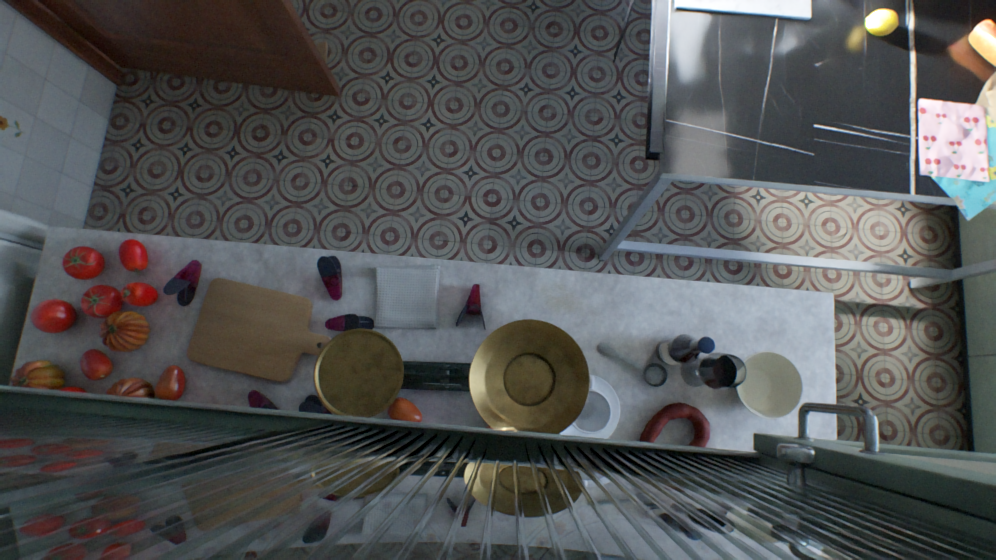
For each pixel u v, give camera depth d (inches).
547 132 85.03
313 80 81.64
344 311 44.83
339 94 85.39
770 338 44.68
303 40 71.46
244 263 45.51
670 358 40.93
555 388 37.12
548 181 83.56
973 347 74.50
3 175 68.50
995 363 70.91
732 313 45.03
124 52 81.25
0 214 44.45
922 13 48.60
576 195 83.18
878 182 45.66
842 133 46.44
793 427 43.40
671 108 46.75
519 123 85.27
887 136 46.42
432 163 83.96
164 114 85.12
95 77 81.54
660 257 81.51
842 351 79.14
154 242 45.78
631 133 85.10
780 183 45.65
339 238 81.68
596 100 86.09
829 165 45.91
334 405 37.43
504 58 87.29
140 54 81.17
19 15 68.84
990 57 47.00
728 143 46.20
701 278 80.96
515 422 36.38
